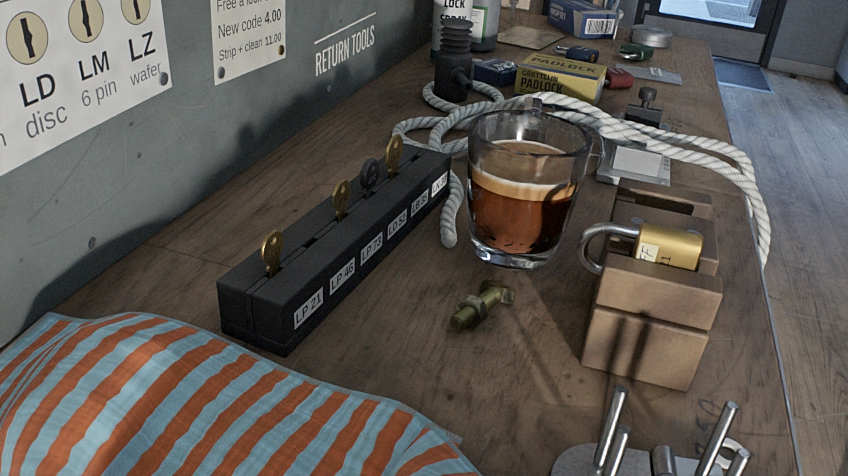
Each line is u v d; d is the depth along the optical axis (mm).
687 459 299
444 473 252
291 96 588
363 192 442
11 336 342
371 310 390
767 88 4024
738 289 435
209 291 395
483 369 352
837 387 1630
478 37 900
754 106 3679
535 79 721
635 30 1026
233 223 466
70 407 262
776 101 3810
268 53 531
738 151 622
